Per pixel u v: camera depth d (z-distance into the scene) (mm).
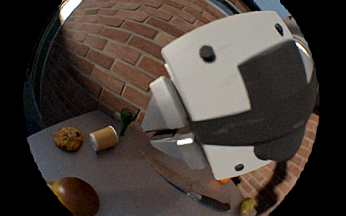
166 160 230
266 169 190
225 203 74
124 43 247
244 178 307
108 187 65
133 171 133
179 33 271
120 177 101
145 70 280
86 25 165
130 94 286
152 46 268
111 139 147
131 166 144
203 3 241
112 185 74
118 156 149
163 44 271
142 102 298
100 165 95
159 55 279
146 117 53
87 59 223
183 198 104
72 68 204
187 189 130
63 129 68
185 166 234
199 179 184
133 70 273
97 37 209
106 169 97
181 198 103
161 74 292
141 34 250
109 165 110
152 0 209
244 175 327
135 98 292
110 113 285
